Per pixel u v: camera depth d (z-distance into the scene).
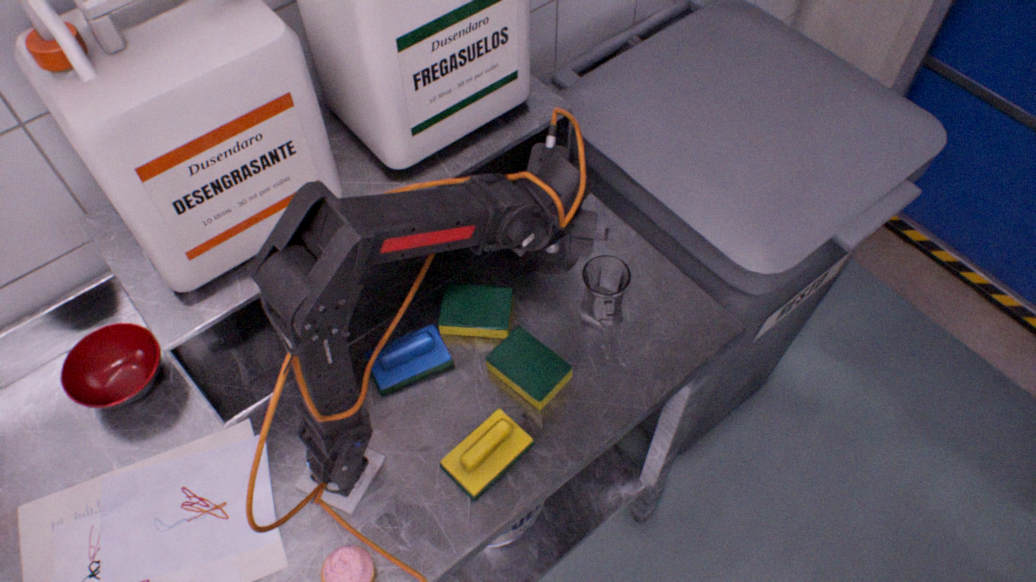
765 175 1.190
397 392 1.077
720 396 1.670
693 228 1.188
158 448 1.034
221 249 0.890
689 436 1.799
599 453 1.048
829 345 2.088
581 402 1.066
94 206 1.010
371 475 1.000
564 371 1.055
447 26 0.890
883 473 1.888
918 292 2.182
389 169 1.026
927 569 1.761
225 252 0.897
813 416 1.973
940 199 2.116
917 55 1.812
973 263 2.139
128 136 0.722
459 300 1.122
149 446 1.035
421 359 1.082
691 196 1.196
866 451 1.920
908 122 1.258
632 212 1.349
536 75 1.427
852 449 1.923
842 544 1.794
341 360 0.790
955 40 1.837
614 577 1.757
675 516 1.834
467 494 0.989
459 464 0.996
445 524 0.974
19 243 0.975
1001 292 2.098
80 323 1.099
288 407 1.065
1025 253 2.000
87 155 0.719
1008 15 1.712
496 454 1.003
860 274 2.217
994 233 2.041
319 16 0.907
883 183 1.222
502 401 1.068
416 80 0.914
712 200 1.180
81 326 1.104
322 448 0.901
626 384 1.080
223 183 0.829
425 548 0.957
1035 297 2.046
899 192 1.224
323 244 0.706
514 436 1.017
